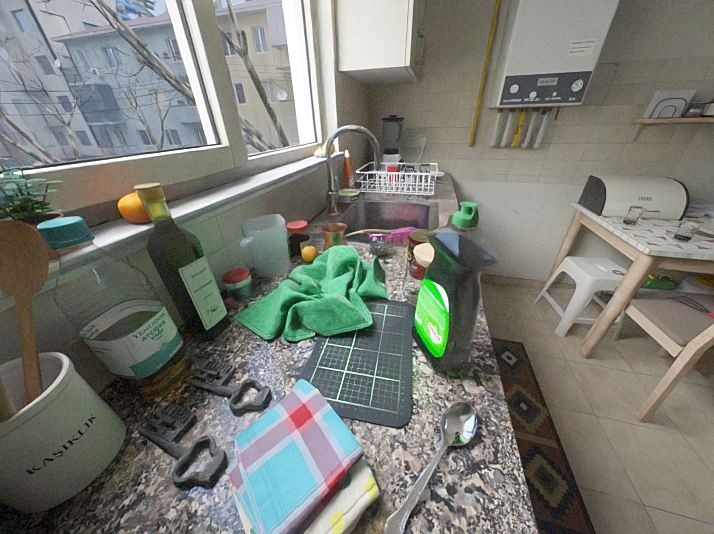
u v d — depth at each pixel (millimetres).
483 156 1716
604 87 1396
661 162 1487
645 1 1213
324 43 1071
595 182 1498
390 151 1655
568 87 1225
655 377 1360
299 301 501
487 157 1712
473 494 276
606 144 1513
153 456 315
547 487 967
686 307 1175
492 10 1364
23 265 268
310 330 491
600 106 1438
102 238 372
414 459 305
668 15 1215
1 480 236
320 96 1162
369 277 583
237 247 653
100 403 308
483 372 406
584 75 1190
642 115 1410
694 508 910
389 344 457
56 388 253
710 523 877
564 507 918
